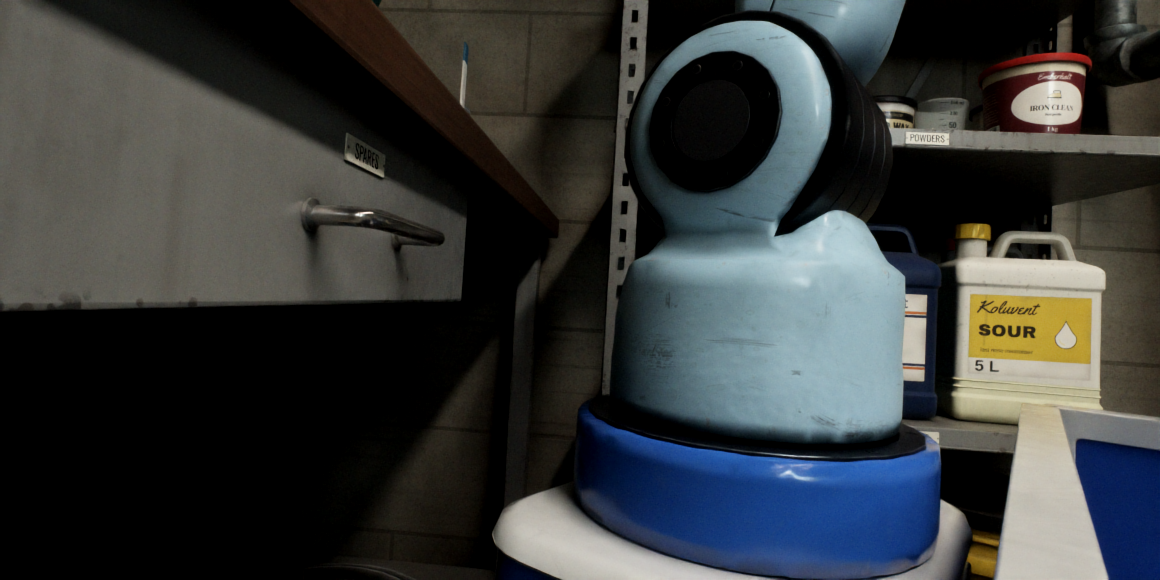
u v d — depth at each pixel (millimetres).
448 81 1290
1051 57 838
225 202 249
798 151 285
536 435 1242
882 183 348
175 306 225
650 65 1261
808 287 276
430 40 1297
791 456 261
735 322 281
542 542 284
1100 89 1196
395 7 1306
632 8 837
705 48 316
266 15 256
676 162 318
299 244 307
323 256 332
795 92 286
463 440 1252
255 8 250
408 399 1264
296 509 1270
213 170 241
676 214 323
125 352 944
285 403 1283
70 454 860
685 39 338
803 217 297
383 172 403
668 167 321
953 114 856
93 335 885
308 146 310
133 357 959
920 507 272
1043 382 829
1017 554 169
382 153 403
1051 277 832
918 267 837
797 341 275
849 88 284
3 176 161
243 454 1183
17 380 779
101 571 924
